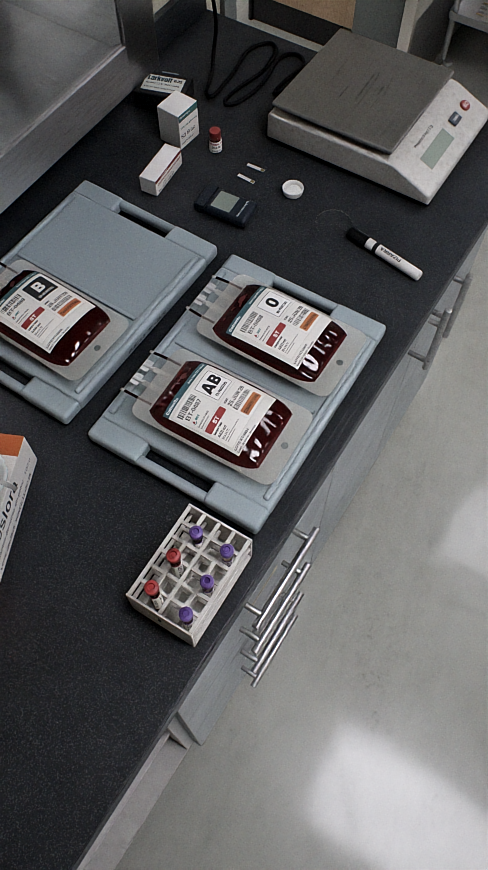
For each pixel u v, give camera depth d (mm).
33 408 976
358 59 1205
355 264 1092
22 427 963
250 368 976
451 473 1916
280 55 1316
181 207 1149
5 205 1031
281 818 1538
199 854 1507
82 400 960
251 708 1642
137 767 772
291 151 1208
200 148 1213
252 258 1099
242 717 1633
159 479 926
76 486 922
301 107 1149
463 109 1194
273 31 2809
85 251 1076
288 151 1208
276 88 1272
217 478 900
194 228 1128
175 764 1471
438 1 2413
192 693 1023
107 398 983
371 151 1129
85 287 1044
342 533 1838
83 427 962
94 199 1126
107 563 874
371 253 1102
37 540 888
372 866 1495
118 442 924
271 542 885
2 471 819
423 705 1643
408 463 1930
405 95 1162
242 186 1170
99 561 875
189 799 1555
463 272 1438
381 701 1647
